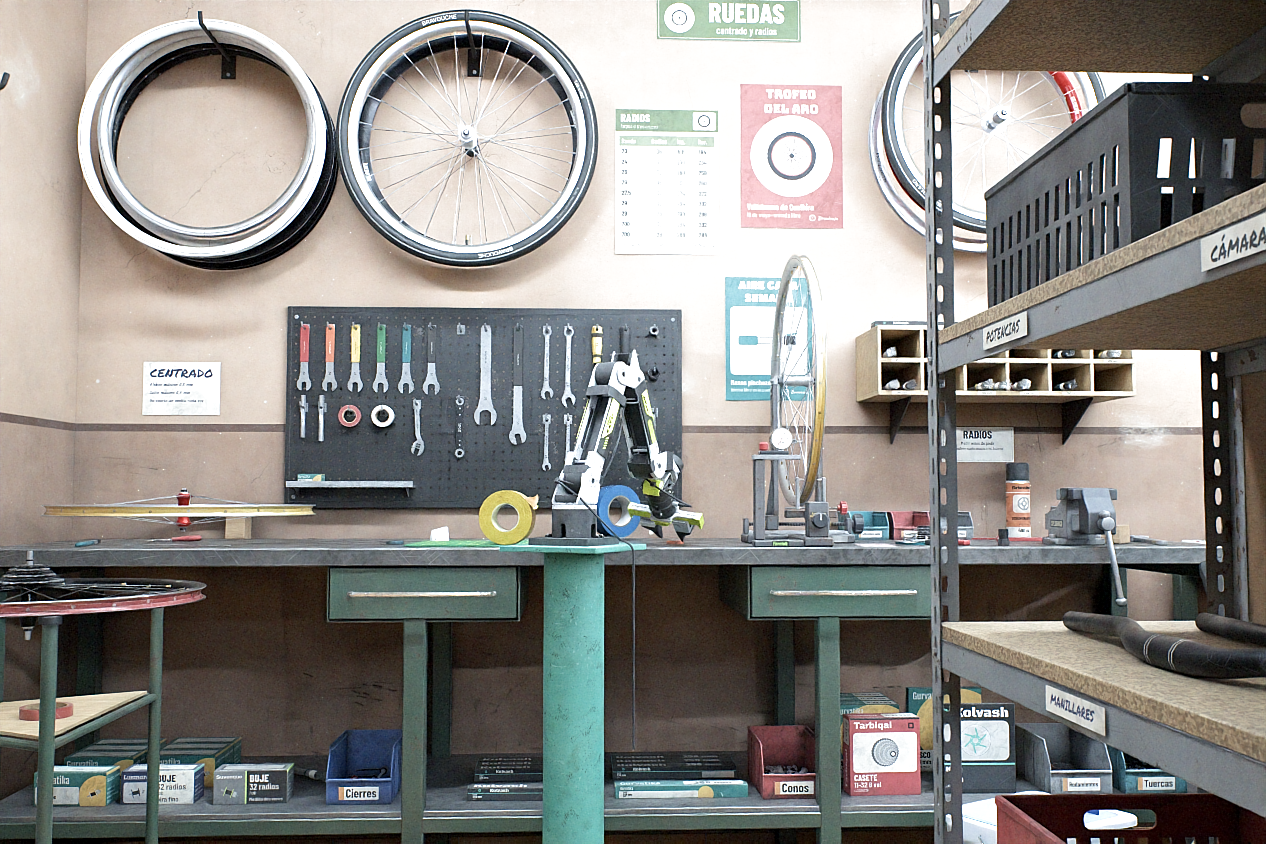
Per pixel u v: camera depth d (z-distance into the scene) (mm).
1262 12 1398
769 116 3467
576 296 3408
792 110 3471
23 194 2996
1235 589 1558
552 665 2460
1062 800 1452
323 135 3165
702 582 3377
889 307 3453
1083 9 1389
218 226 3189
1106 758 2853
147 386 3328
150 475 3316
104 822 2641
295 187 3198
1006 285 1424
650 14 3469
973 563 2761
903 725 2840
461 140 3254
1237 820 1460
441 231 3399
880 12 3505
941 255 1571
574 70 3231
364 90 3205
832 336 3439
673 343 3396
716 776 2997
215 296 3355
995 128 3332
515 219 3412
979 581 3417
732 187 3451
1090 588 3433
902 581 2758
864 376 3334
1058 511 2925
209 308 3352
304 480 3264
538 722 3329
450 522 3350
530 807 2715
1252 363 1516
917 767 2837
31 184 3040
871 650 3389
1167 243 938
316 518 3332
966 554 2761
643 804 2742
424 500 3333
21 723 2151
